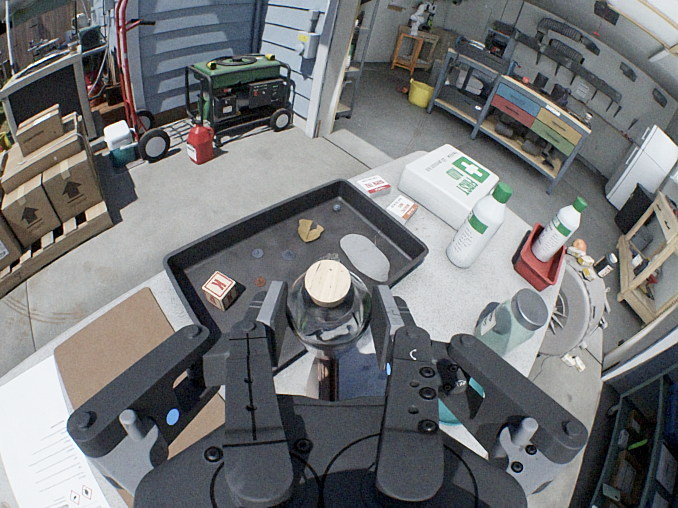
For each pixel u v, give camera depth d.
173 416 0.067
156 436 0.053
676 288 1.444
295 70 2.035
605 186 3.647
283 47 2.001
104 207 1.247
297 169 1.963
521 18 3.982
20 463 0.147
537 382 1.238
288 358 0.366
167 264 0.413
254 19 1.973
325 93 2.014
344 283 0.098
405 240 0.583
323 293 0.096
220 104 1.800
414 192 0.715
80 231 1.150
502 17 4.248
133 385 0.058
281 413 0.062
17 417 0.193
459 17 4.885
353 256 0.552
